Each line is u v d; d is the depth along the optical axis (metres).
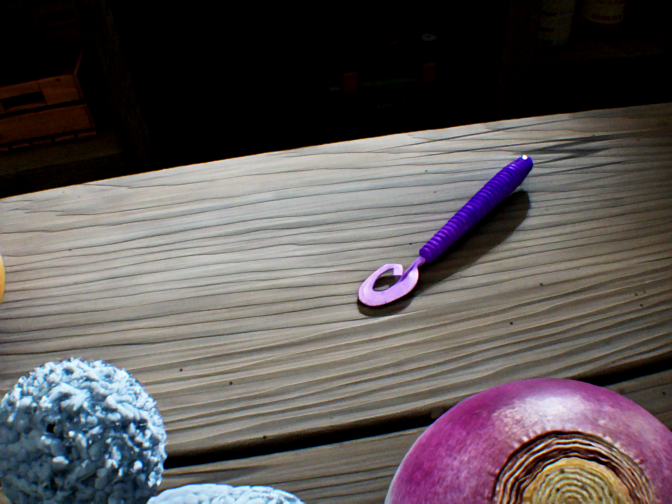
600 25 1.653
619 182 0.258
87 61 1.265
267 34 1.727
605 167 0.264
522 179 0.249
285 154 0.277
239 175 0.269
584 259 0.230
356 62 1.435
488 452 0.117
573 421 0.117
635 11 1.790
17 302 0.226
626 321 0.210
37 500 0.102
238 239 0.244
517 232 0.241
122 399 0.112
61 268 0.237
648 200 0.250
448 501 0.114
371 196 0.257
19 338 0.215
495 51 1.293
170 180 0.269
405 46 1.458
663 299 0.216
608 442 0.112
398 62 1.451
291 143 1.593
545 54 1.613
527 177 0.262
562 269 0.227
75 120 1.274
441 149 0.275
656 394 0.190
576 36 1.679
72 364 0.115
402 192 0.258
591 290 0.220
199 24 1.671
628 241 0.235
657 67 1.801
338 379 0.201
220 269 0.234
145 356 0.209
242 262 0.236
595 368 0.199
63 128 1.284
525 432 0.117
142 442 0.111
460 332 0.211
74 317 0.221
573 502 0.104
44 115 1.249
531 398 0.126
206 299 0.225
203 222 0.251
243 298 0.225
